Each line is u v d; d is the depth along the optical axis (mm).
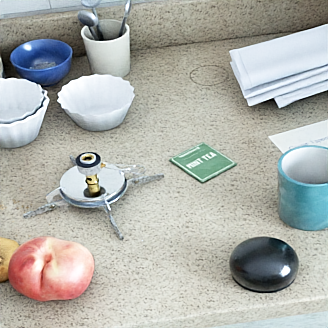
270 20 1427
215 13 1401
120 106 1309
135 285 1040
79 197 1115
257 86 1280
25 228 1125
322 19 1441
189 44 1439
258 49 1302
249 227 1105
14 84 1268
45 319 1008
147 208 1142
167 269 1057
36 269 977
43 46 1382
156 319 999
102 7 1380
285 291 1020
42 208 1137
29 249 992
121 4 1401
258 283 1004
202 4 1385
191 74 1372
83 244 1097
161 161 1213
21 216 1143
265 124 1265
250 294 1020
